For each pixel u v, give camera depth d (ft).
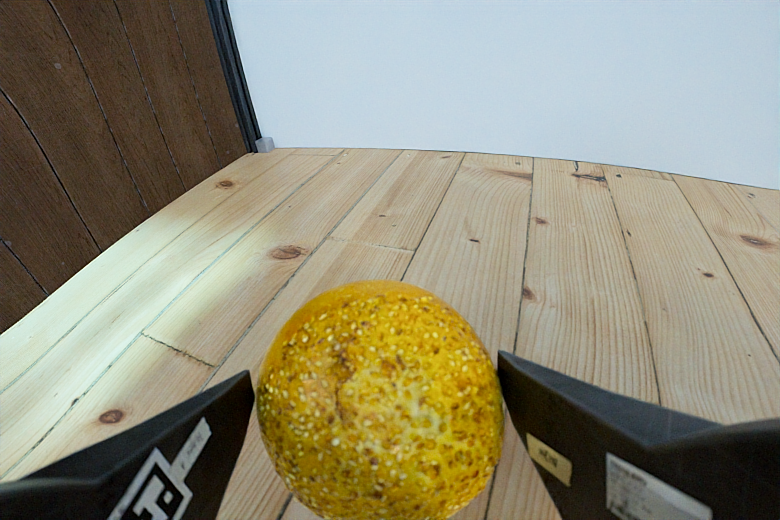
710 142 0.904
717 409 0.419
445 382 0.264
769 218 0.773
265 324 0.670
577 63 0.939
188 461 0.211
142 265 0.897
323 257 0.828
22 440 0.480
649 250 0.723
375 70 1.184
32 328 0.726
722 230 0.752
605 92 0.958
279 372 0.288
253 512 0.397
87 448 0.169
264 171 1.337
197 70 3.159
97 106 2.349
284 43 1.222
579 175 1.044
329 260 0.816
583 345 0.552
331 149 1.445
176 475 0.197
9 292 2.000
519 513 0.370
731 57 0.750
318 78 1.276
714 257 0.677
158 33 2.639
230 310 0.712
